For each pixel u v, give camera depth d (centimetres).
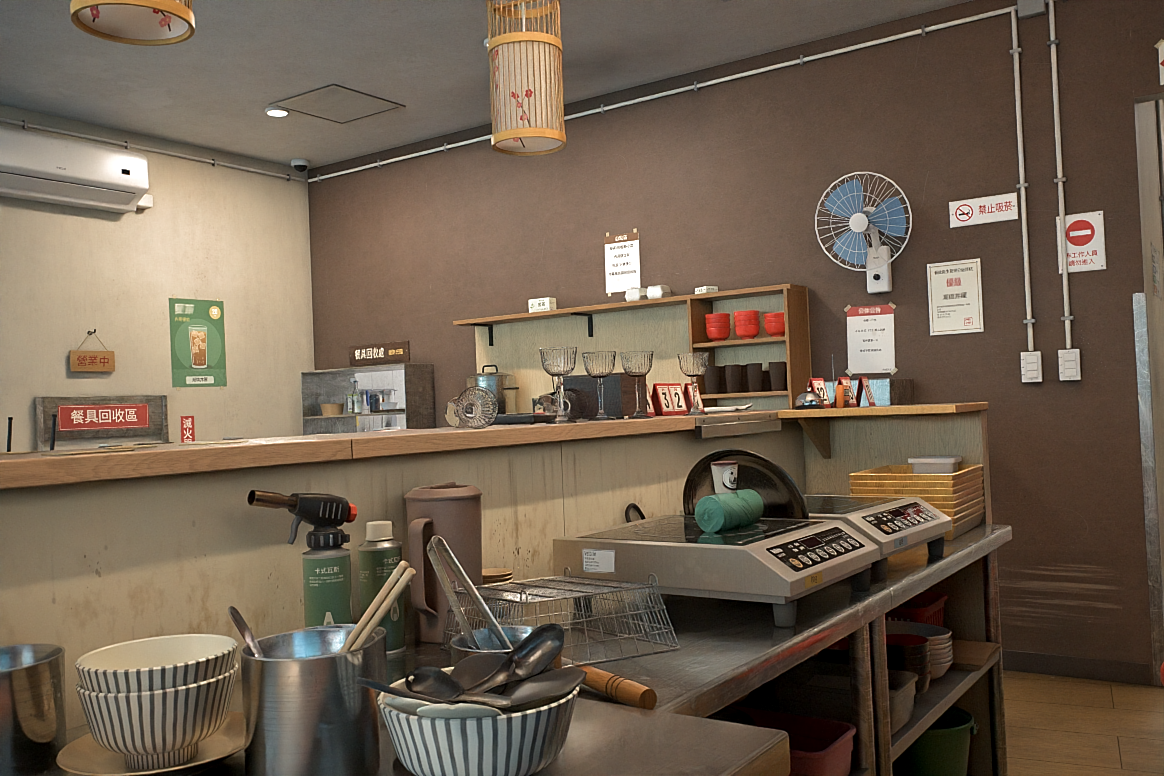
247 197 622.3
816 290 462.4
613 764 99.5
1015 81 411.3
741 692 137.0
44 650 111.8
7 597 115.3
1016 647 414.2
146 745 98.6
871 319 447.8
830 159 458.3
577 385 246.9
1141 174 397.8
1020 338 412.7
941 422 281.8
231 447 135.9
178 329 579.0
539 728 89.2
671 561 169.9
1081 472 400.1
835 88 456.8
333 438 156.5
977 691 276.7
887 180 443.5
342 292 643.2
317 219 656.3
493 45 282.1
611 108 523.9
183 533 133.9
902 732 204.3
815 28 447.0
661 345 507.3
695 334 475.1
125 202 541.6
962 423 278.6
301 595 149.2
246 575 141.6
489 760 87.7
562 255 544.3
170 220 578.4
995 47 417.6
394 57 461.1
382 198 622.2
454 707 85.1
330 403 648.0
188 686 99.3
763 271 477.4
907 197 438.5
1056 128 402.6
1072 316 399.4
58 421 518.4
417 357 606.0
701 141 495.8
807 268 464.8
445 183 592.3
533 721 88.5
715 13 424.9
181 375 579.2
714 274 492.1
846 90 453.8
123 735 98.1
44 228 519.3
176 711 98.9
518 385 559.7
